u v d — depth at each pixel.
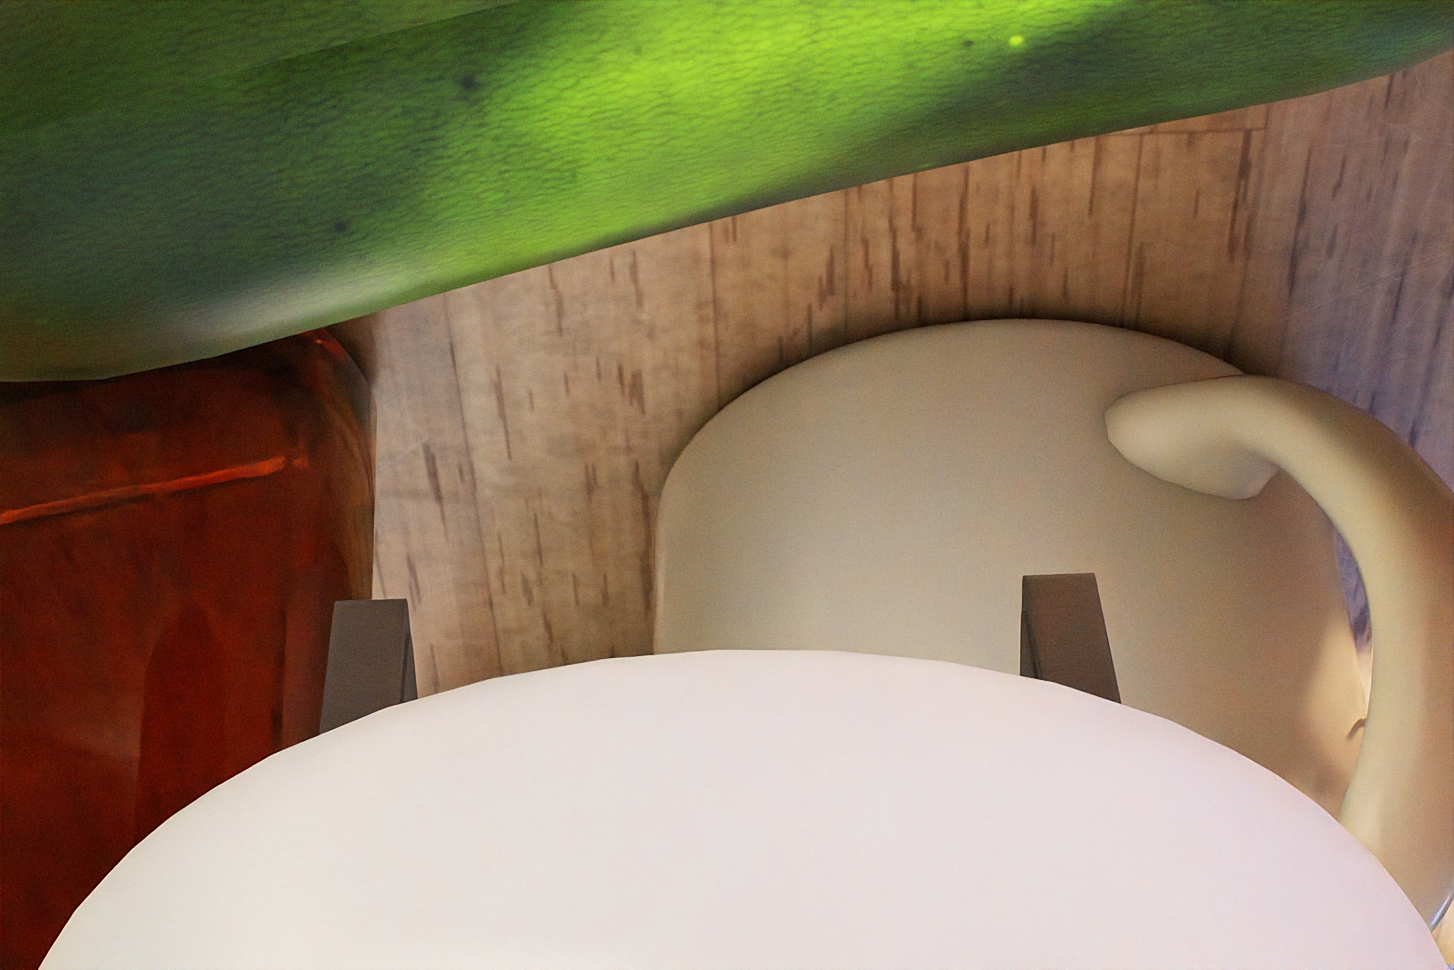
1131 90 0.304
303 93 0.295
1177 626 0.375
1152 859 0.170
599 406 0.411
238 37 0.293
